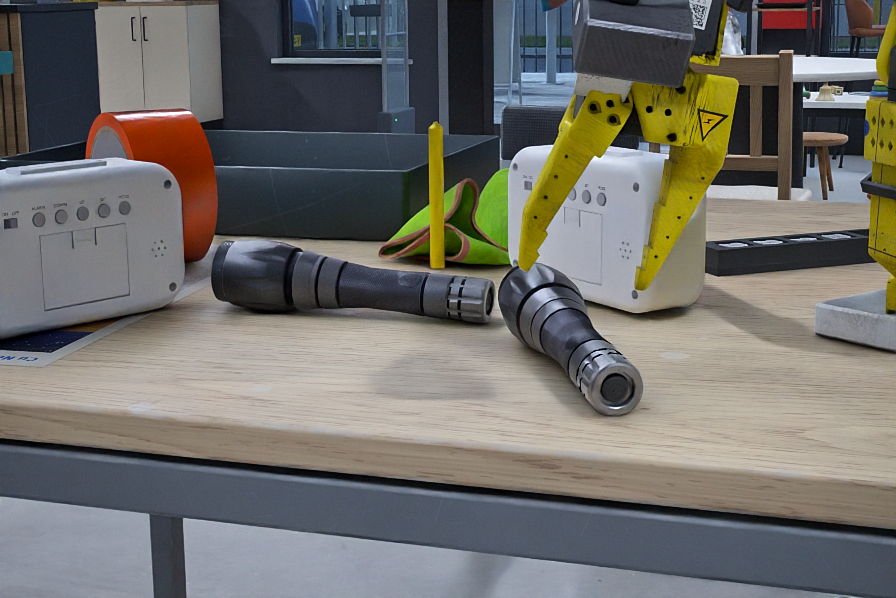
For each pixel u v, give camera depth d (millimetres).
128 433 649
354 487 618
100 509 3002
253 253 824
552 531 593
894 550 550
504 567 2682
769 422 618
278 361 727
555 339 683
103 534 2866
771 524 565
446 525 607
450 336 774
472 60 2812
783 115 3644
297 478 627
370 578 2640
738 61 3639
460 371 705
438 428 616
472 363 719
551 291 718
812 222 1116
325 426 620
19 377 703
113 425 651
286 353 743
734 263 921
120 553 2769
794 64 4467
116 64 9666
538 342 705
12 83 7568
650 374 695
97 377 702
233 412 642
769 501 562
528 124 3635
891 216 702
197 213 933
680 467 571
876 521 550
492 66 2862
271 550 2775
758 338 762
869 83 8607
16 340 775
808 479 555
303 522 629
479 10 2789
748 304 841
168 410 646
